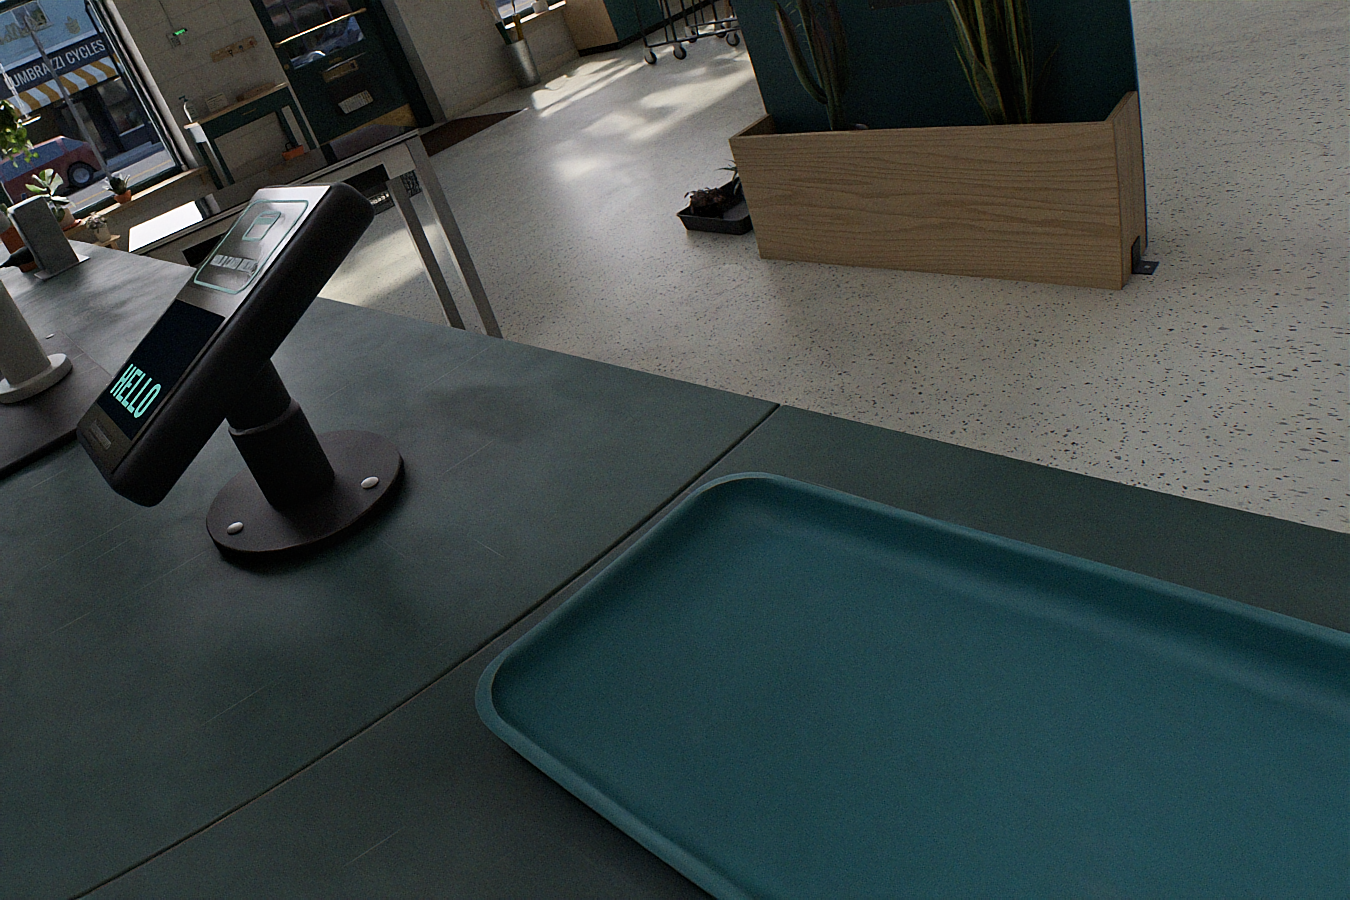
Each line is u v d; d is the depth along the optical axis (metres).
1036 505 0.175
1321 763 0.103
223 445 0.462
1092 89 1.256
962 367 1.331
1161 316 1.116
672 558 0.227
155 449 0.300
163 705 0.273
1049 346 1.230
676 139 3.501
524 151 4.468
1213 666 0.117
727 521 0.232
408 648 0.253
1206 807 0.103
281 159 5.970
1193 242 1.225
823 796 0.138
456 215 3.843
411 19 6.218
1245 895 0.095
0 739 0.286
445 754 0.206
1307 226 1.126
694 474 0.269
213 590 0.331
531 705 0.203
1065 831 0.107
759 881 0.127
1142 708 0.116
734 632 0.194
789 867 0.127
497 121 5.584
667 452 0.288
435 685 0.233
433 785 0.198
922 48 1.581
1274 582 0.128
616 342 2.090
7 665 0.334
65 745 0.271
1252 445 0.840
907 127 1.719
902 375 1.412
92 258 1.334
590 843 0.161
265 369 0.343
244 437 0.347
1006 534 0.174
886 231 1.731
